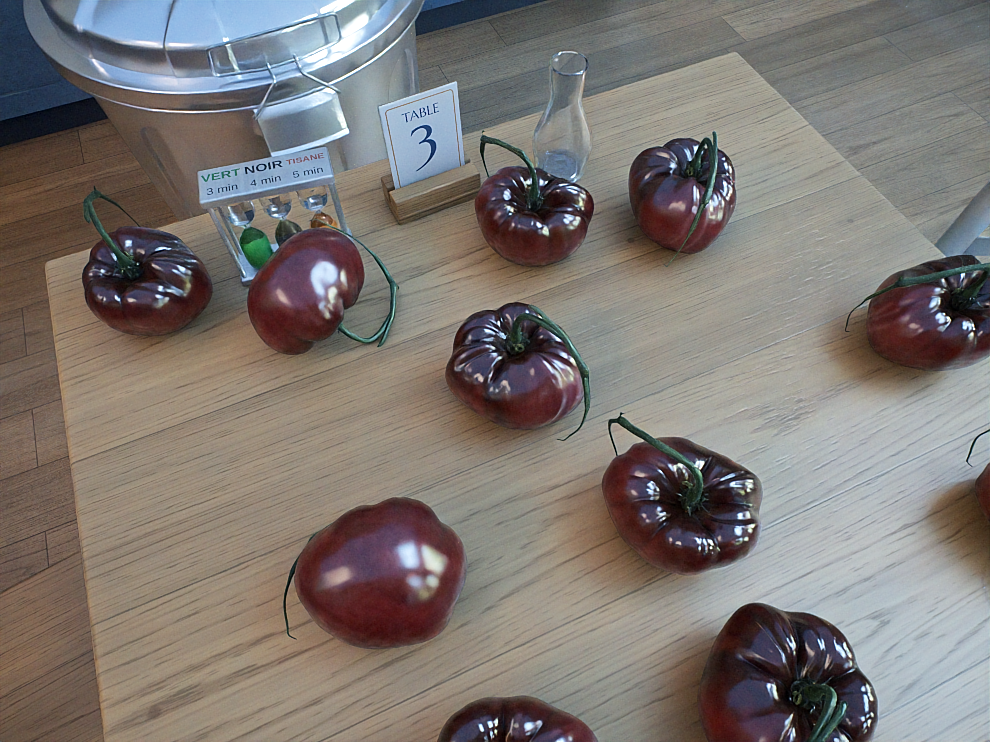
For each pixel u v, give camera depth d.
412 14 0.926
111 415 0.509
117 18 0.812
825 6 2.028
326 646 0.424
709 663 0.381
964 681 0.410
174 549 0.457
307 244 0.486
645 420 0.502
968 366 0.523
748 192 0.620
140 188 1.671
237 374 0.527
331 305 0.482
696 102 0.685
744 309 0.553
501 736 0.348
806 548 0.452
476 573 0.446
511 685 0.411
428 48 1.947
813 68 1.880
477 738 0.341
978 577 0.442
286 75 0.833
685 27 1.984
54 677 0.681
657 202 0.543
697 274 0.572
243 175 0.503
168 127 0.901
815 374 0.521
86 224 1.611
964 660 0.416
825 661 0.362
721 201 0.536
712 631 0.426
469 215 0.610
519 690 0.410
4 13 1.487
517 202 0.544
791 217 0.604
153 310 0.494
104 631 0.430
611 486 0.425
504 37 1.970
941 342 0.474
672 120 0.672
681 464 0.415
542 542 0.456
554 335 0.427
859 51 1.916
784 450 0.489
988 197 0.821
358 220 0.608
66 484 1.274
